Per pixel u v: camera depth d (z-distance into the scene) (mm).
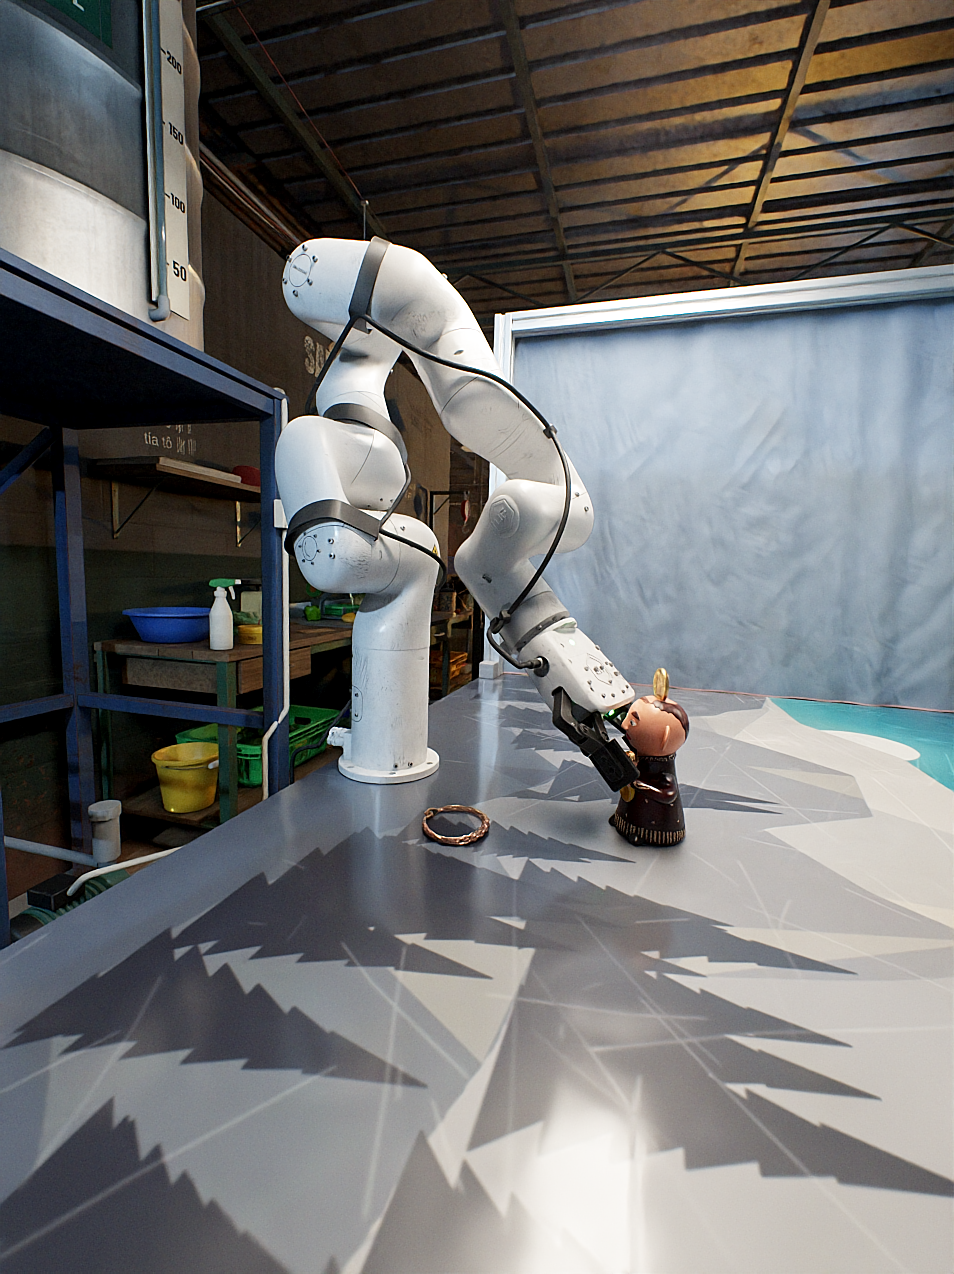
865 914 416
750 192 3035
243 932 373
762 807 606
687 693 1193
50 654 1774
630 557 1248
